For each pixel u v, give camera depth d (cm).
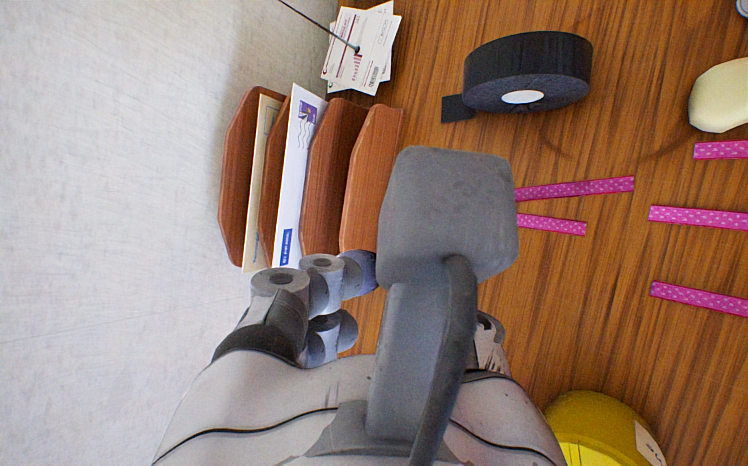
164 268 32.7
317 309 14.8
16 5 22.0
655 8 24.0
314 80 41.9
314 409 7.8
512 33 29.5
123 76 27.1
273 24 36.1
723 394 22.7
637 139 24.8
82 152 26.1
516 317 30.0
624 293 25.5
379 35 34.8
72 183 26.1
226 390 8.4
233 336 10.4
